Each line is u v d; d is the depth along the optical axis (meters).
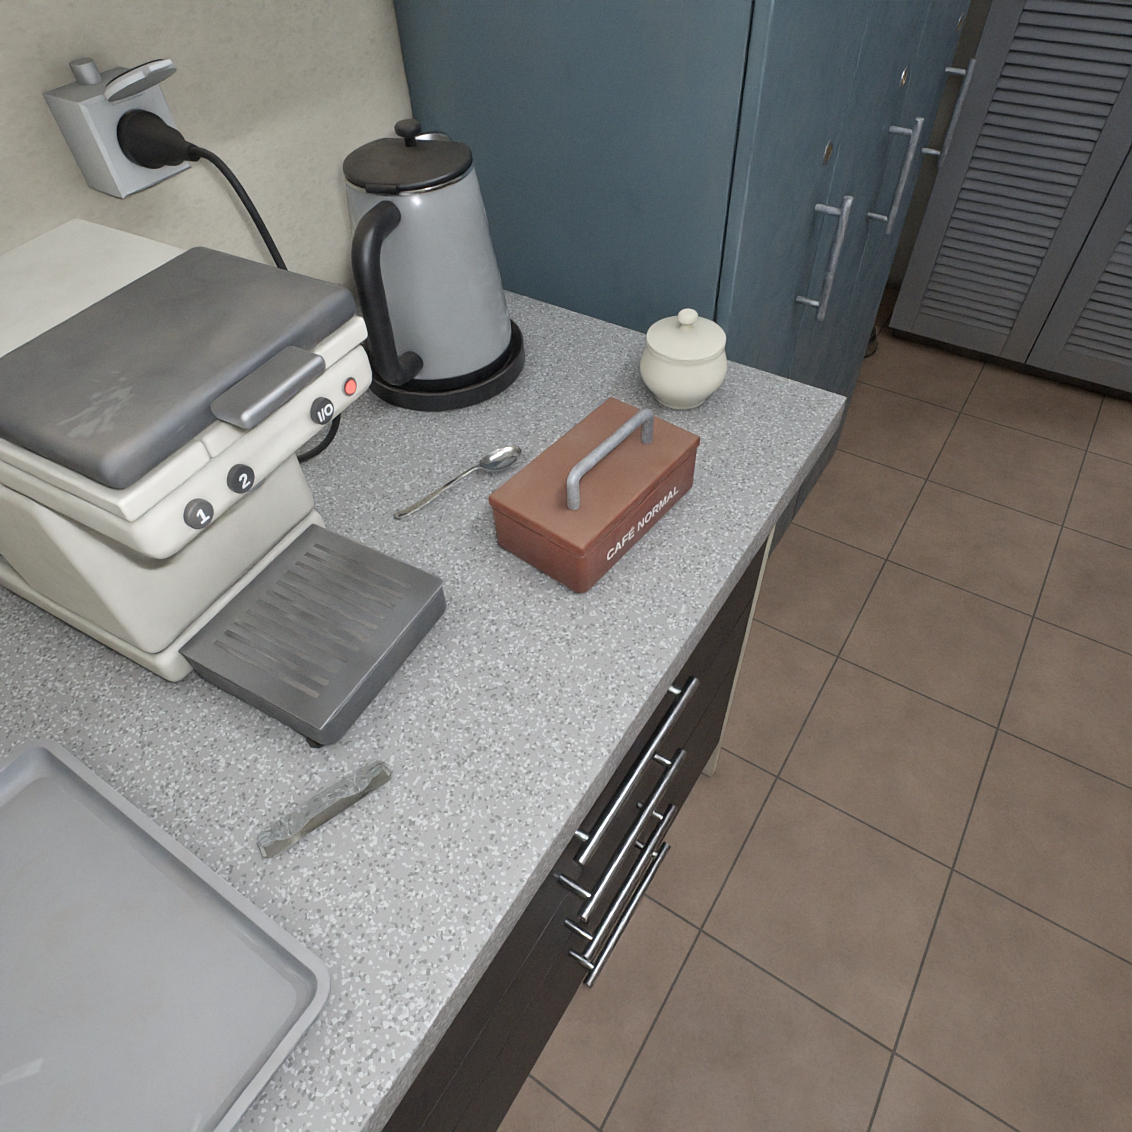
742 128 0.720
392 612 0.574
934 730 1.522
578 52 0.758
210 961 0.451
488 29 0.795
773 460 0.727
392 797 0.518
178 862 0.480
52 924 0.468
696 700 0.981
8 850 0.500
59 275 0.474
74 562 0.471
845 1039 1.183
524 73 0.805
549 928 0.778
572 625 0.607
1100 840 1.368
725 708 1.250
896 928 1.284
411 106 0.916
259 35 0.728
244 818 0.512
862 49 0.883
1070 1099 1.123
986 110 1.867
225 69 0.714
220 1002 0.437
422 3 0.817
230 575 0.580
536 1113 1.135
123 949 0.457
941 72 1.274
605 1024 1.208
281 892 0.479
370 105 0.866
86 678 0.591
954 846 1.370
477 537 0.675
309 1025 0.415
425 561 0.658
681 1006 1.220
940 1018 1.196
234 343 0.397
